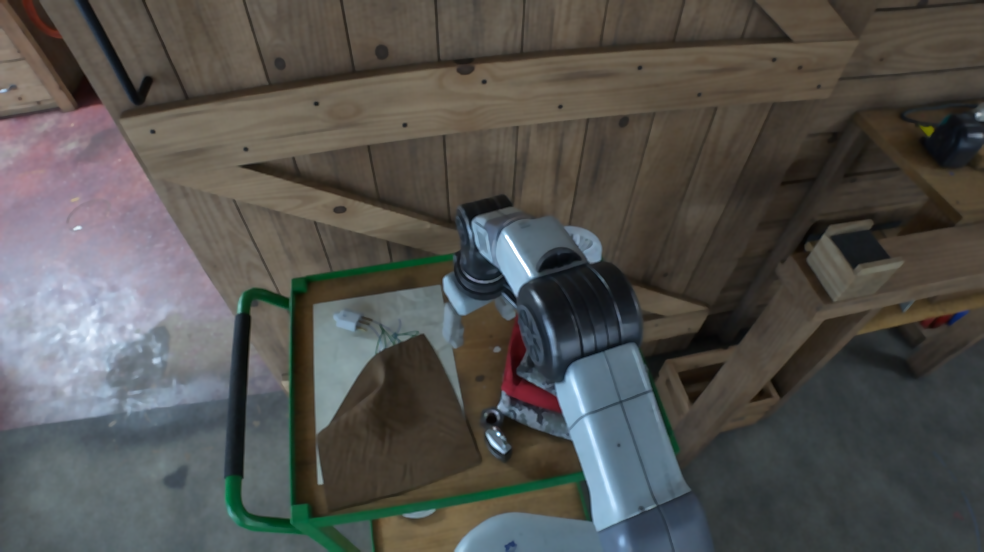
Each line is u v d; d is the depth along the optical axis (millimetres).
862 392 1595
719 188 1095
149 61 664
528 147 919
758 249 1377
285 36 681
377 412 735
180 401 1611
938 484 1409
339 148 820
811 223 1259
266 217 931
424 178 932
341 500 673
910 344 1692
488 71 762
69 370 1675
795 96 895
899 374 1629
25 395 1616
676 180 1052
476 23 721
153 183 821
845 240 741
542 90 804
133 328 1779
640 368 347
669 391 1498
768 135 994
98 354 1714
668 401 1506
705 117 931
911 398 1576
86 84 2790
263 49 689
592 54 769
